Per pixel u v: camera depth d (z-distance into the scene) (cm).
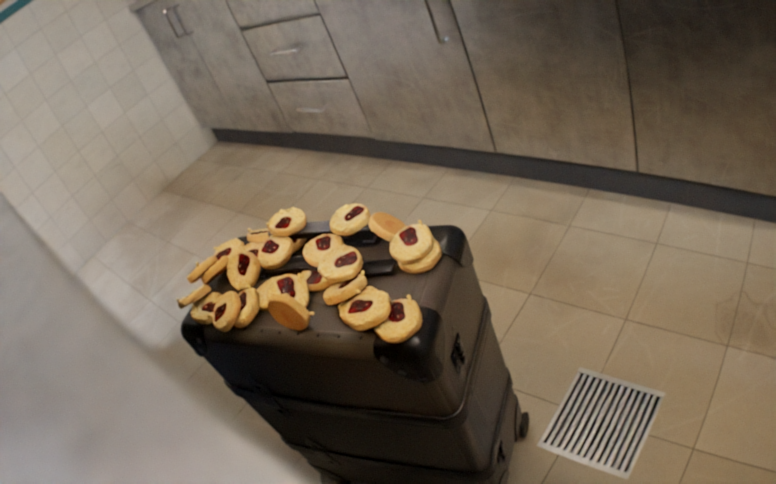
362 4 139.7
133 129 233.3
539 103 128.1
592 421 93.1
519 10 112.2
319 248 67.0
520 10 112.0
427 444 69.5
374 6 137.7
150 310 175.2
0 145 182.8
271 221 71.4
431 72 143.4
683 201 124.0
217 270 70.3
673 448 81.4
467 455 69.0
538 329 115.0
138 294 186.2
